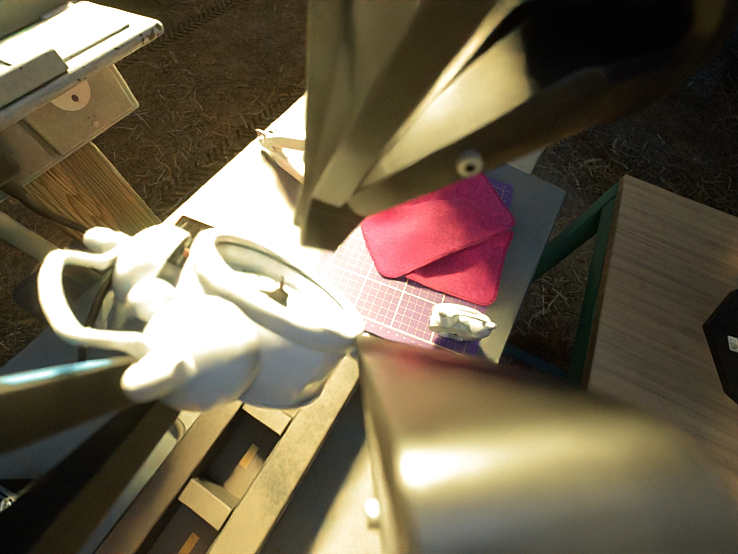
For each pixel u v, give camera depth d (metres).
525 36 0.054
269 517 0.263
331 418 0.298
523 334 1.405
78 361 0.341
